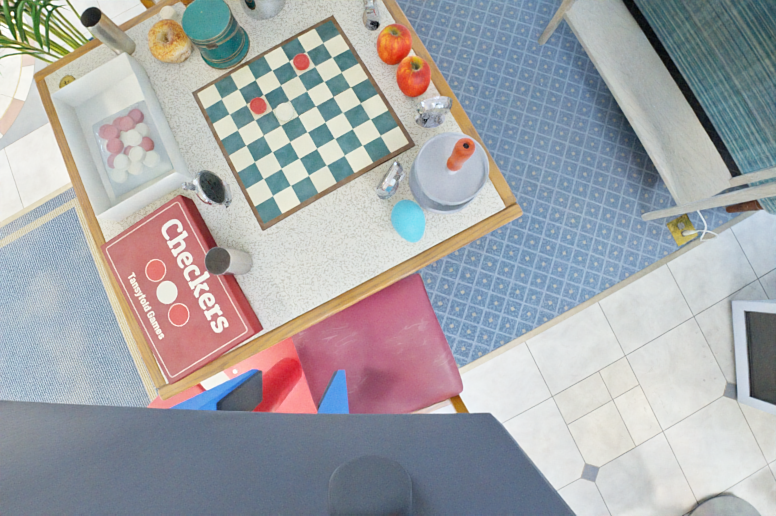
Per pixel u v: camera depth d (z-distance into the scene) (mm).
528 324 1230
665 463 1170
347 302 511
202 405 80
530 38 1324
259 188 525
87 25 497
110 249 492
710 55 1029
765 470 1155
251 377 109
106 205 520
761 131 994
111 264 490
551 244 1252
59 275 1299
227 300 480
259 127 534
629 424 1187
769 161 1008
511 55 1320
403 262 516
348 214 523
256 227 526
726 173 1067
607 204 1258
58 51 817
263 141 531
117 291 523
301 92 536
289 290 516
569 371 1211
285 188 524
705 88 1091
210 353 475
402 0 1354
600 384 1203
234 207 529
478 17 1338
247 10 540
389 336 767
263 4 525
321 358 765
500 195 519
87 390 1257
